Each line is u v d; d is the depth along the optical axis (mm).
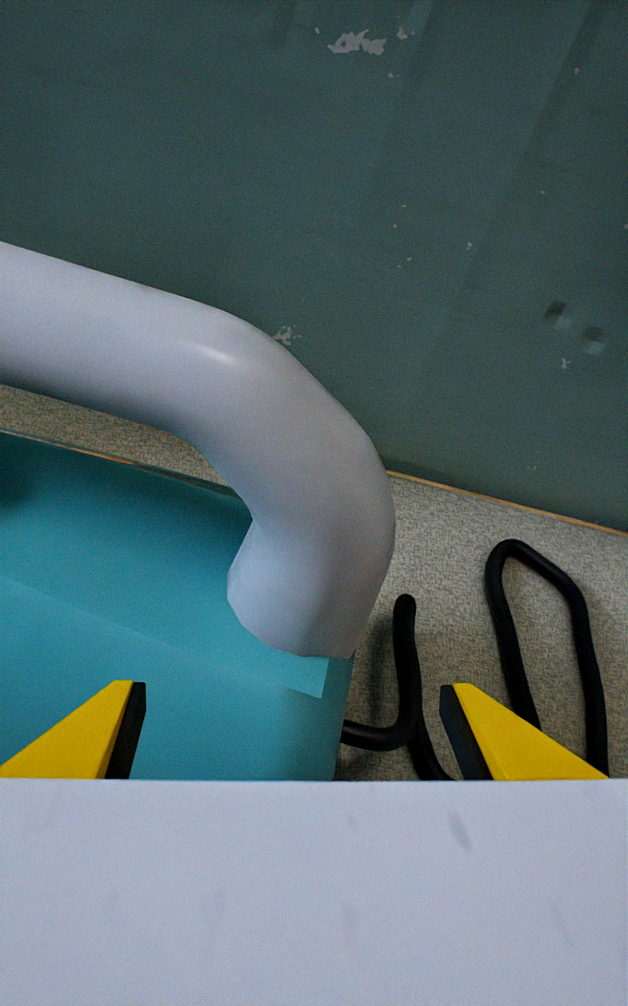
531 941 61
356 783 80
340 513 215
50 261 205
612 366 402
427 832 73
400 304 385
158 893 65
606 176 346
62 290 199
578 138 337
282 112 334
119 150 345
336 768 311
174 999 55
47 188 355
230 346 201
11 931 60
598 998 56
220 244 370
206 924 62
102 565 240
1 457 256
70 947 59
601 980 57
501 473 442
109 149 345
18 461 257
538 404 416
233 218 362
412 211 358
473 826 74
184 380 200
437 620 372
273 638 237
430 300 384
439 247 368
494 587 385
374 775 314
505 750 131
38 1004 54
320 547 218
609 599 412
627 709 369
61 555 239
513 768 125
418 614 371
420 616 371
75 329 198
